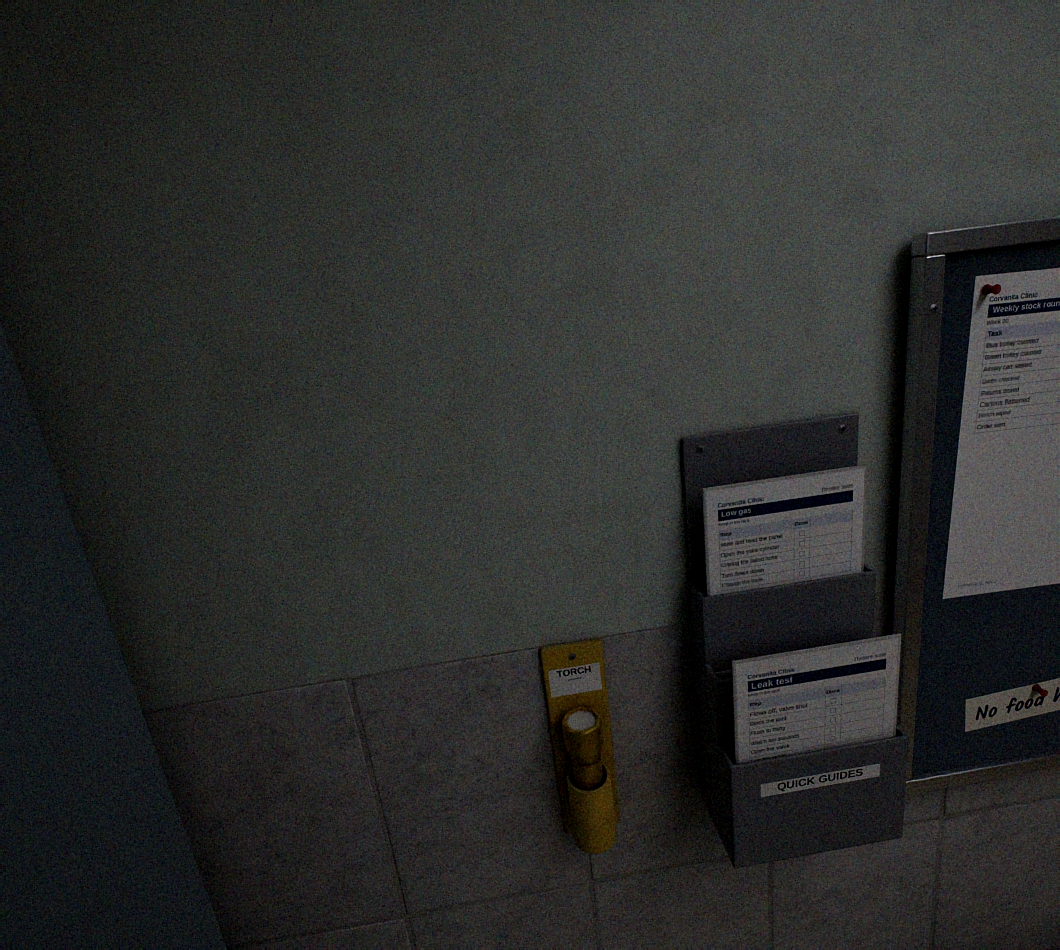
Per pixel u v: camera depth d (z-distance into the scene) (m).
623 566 0.543
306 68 0.416
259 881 0.598
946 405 0.508
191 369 0.463
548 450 0.507
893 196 0.476
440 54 0.421
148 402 0.466
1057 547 0.557
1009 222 0.466
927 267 0.469
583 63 0.431
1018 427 0.519
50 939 0.322
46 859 0.326
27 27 0.395
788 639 0.537
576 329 0.482
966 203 0.483
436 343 0.474
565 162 0.447
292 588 0.519
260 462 0.487
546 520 0.524
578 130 0.442
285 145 0.428
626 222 0.463
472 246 0.457
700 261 0.476
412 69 0.422
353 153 0.433
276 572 0.514
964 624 0.571
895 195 0.476
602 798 0.552
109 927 0.364
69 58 0.402
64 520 0.373
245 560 0.508
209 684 0.536
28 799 0.320
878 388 0.519
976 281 0.481
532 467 0.510
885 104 0.457
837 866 0.666
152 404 0.467
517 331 0.478
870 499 0.547
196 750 0.552
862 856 0.665
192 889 0.451
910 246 0.488
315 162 0.432
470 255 0.459
